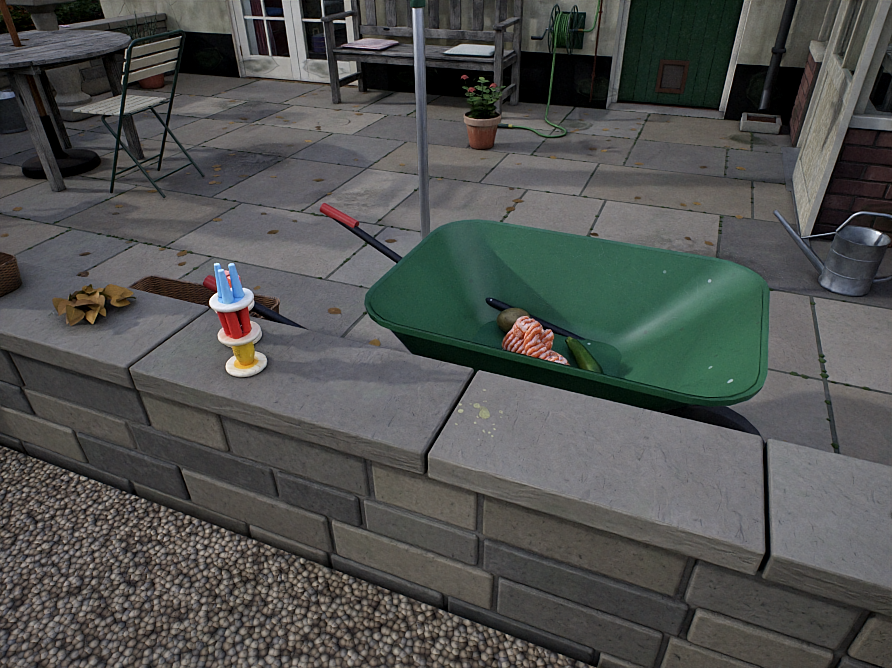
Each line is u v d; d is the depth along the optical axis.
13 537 1.444
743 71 4.504
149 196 3.504
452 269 1.730
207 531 1.453
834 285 2.521
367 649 1.214
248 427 1.227
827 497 0.936
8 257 1.490
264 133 4.523
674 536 0.906
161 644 1.227
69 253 2.907
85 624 1.263
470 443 1.041
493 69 4.616
